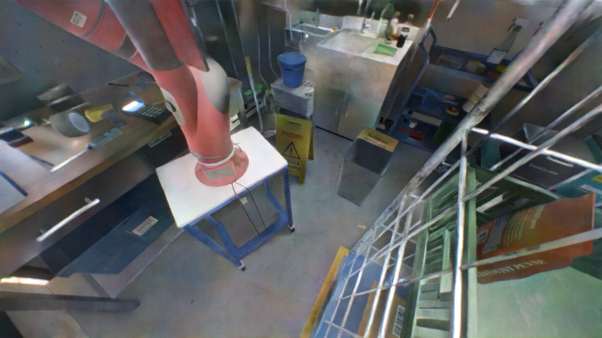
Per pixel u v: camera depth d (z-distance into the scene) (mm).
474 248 274
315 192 1625
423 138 1787
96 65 918
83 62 879
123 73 1016
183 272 1214
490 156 1549
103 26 417
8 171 607
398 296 1005
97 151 673
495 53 1263
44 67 792
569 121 1442
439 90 1740
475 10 1306
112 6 326
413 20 1504
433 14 1424
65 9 369
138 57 495
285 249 1321
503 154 1552
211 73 492
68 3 369
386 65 1299
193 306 1105
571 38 1182
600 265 380
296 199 1576
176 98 458
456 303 182
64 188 587
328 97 1745
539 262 282
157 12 350
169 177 700
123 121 748
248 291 1159
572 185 1328
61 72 836
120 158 685
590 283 398
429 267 408
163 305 1104
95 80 936
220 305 1112
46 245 628
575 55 183
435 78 1693
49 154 657
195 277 1198
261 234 1168
